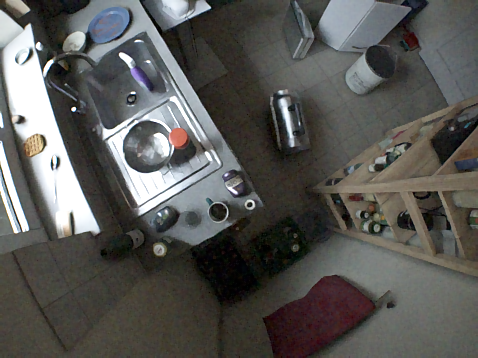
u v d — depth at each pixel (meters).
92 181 0.883
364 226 1.297
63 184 0.702
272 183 1.864
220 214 0.922
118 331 0.533
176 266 1.288
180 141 0.718
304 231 1.828
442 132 0.969
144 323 0.669
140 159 0.916
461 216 0.588
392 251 1.009
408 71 2.047
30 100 0.730
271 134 1.906
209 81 1.924
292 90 1.574
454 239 0.747
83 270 0.551
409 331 0.547
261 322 1.128
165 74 0.982
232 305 1.514
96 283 0.570
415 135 1.420
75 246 0.575
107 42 0.996
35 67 0.746
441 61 1.854
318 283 1.037
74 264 0.529
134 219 0.910
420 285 0.686
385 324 0.641
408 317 0.599
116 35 0.978
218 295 1.708
